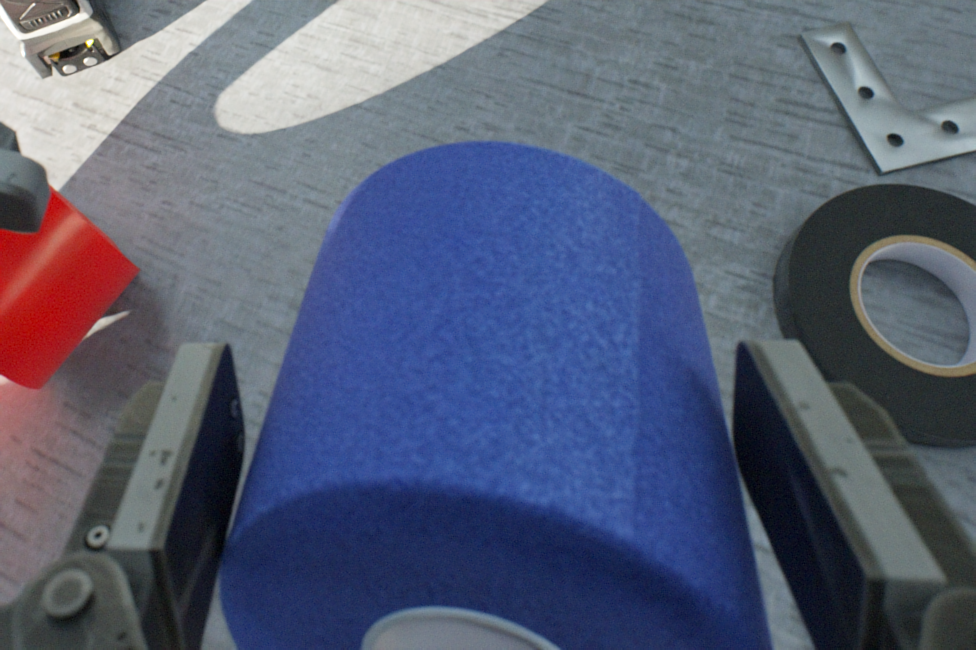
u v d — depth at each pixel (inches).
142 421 4.78
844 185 12.59
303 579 4.41
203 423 4.56
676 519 3.93
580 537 3.77
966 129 12.52
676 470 4.17
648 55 14.15
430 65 14.77
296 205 13.94
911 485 3.83
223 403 4.96
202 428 4.54
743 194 12.78
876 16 13.78
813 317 11.17
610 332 4.71
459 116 14.21
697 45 14.08
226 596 4.76
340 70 15.03
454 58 14.75
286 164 14.33
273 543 4.39
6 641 3.67
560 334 4.60
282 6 15.92
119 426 4.76
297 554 4.34
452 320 4.71
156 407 4.87
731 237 12.51
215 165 14.56
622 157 13.38
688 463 4.26
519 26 14.84
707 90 13.67
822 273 11.41
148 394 4.97
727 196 12.81
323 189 14.00
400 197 5.92
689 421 4.52
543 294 4.84
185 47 15.85
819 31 13.65
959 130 12.53
